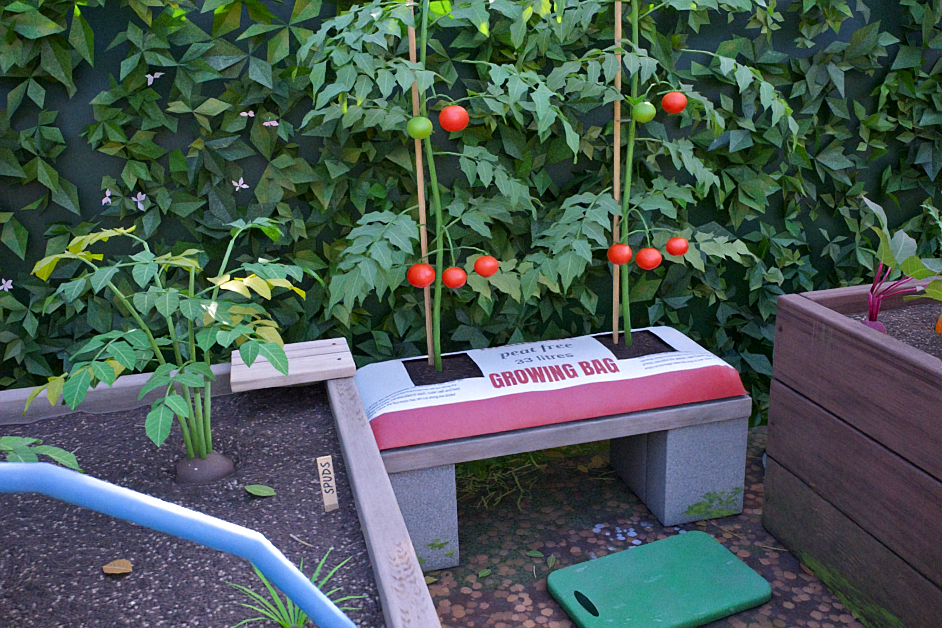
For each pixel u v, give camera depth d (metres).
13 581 1.008
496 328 2.153
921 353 1.452
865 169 2.387
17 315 1.868
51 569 1.021
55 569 1.018
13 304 1.859
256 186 1.979
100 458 1.287
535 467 2.258
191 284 1.134
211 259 1.999
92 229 1.917
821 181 2.362
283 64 1.962
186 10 1.823
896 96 2.305
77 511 1.151
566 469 2.242
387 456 1.716
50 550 1.061
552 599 1.734
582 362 1.875
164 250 1.960
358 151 1.939
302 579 0.561
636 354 1.939
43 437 1.372
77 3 1.764
